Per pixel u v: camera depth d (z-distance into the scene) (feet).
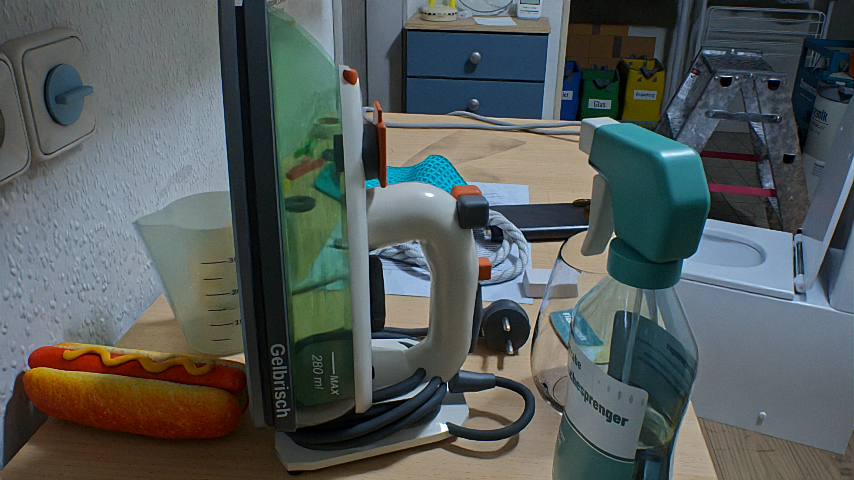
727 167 11.986
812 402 5.530
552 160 3.235
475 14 7.147
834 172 5.306
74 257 1.738
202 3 2.378
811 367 5.389
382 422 1.414
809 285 5.147
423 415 1.446
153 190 2.122
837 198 4.901
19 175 1.459
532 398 1.541
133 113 1.978
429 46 6.623
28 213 1.554
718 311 5.517
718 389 5.846
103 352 1.519
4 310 1.493
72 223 1.721
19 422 1.562
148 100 2.057
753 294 5.351
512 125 3.677
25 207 1.543
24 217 1.541
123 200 1.954
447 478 1.427
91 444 1.499
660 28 13.321
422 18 6.727
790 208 7.297
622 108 12.942
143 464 1.449
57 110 1.542
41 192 1.595
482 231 2.432
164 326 1.927
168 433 1.460
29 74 1.463
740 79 6.910
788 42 13.146
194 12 2.321
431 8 6.652
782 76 6.800
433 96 6.816
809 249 5.440
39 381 1.490
